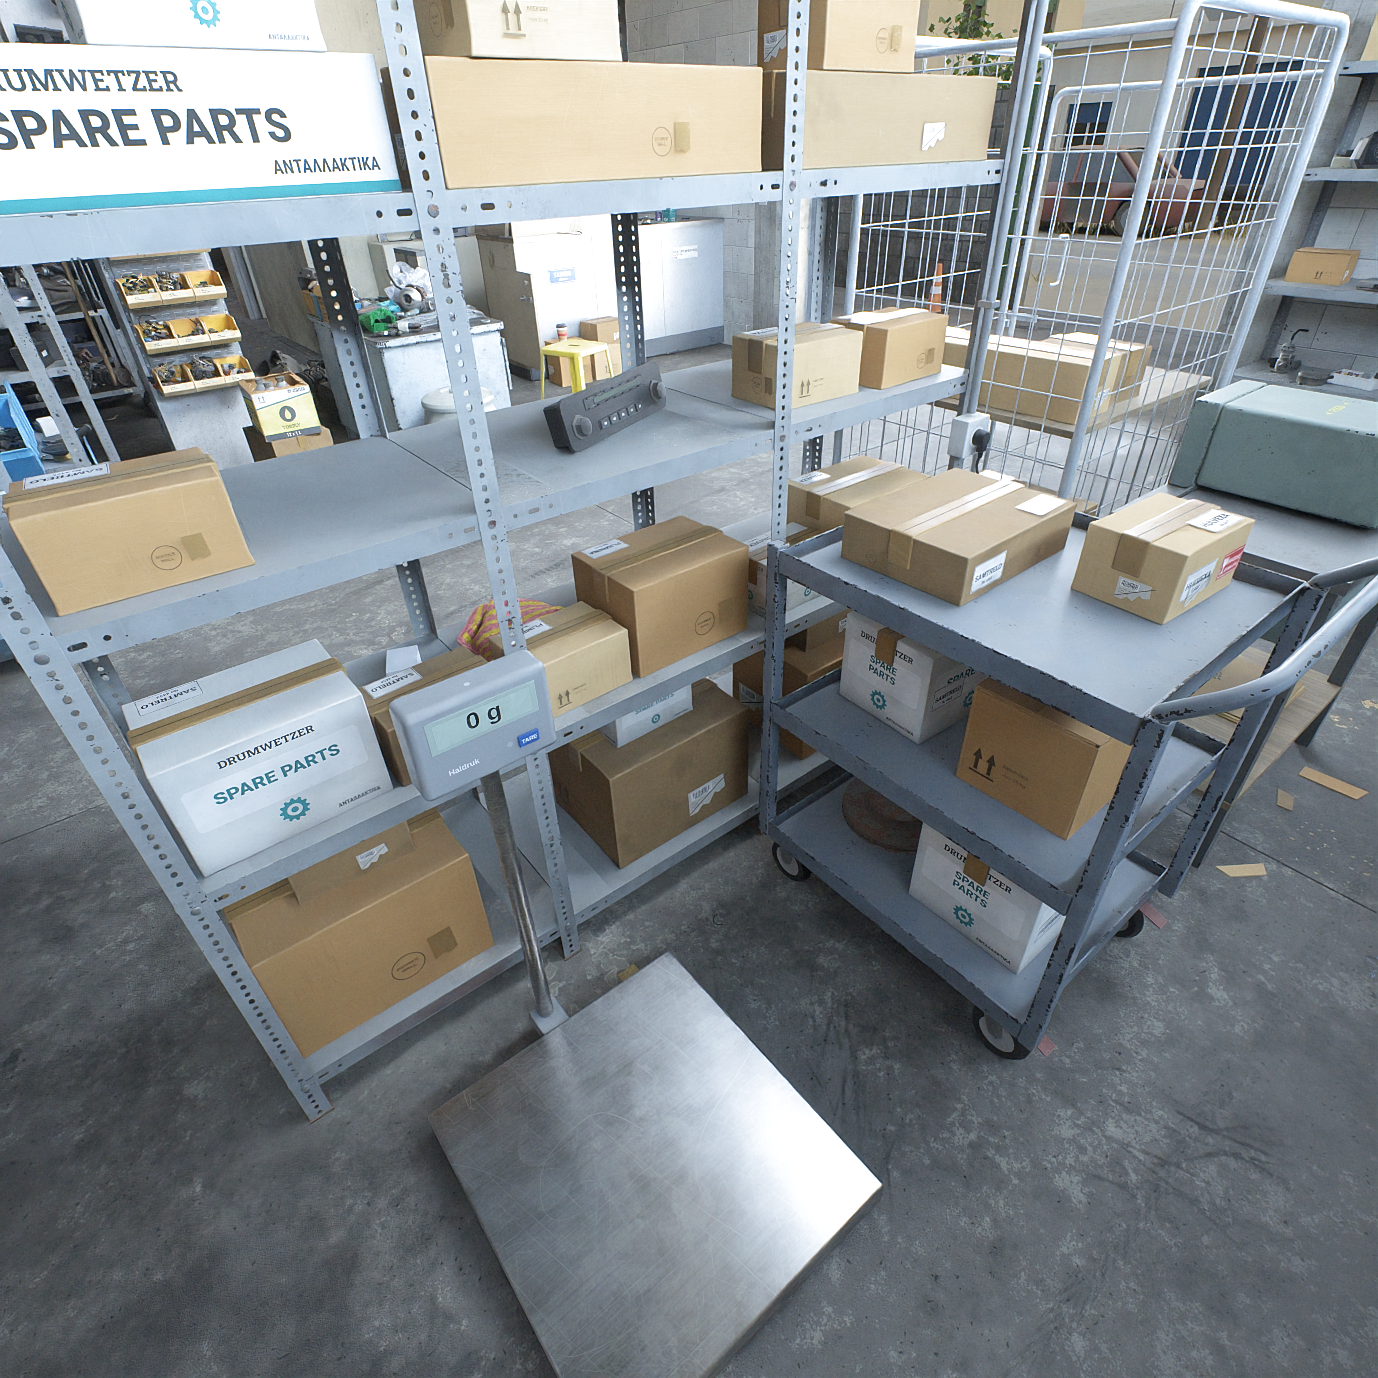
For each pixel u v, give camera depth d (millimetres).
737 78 1111
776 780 1734
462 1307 1211
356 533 1082
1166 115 1358
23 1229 1314
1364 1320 1164
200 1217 1323
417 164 884
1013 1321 1177
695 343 6883
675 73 1053
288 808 1183
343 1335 1185
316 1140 1424
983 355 1675
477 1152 1325
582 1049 1473
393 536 1070
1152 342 6696
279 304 7682
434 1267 1256
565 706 1450
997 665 1110
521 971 1709
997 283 1595
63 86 707
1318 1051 1509
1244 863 1904
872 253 9173
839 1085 1483
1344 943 1708
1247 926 1753
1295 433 1612
